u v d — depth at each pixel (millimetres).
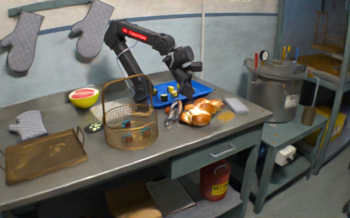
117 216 1168
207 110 1052
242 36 1781
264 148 1758
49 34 1124
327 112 2096
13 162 804
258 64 1527
